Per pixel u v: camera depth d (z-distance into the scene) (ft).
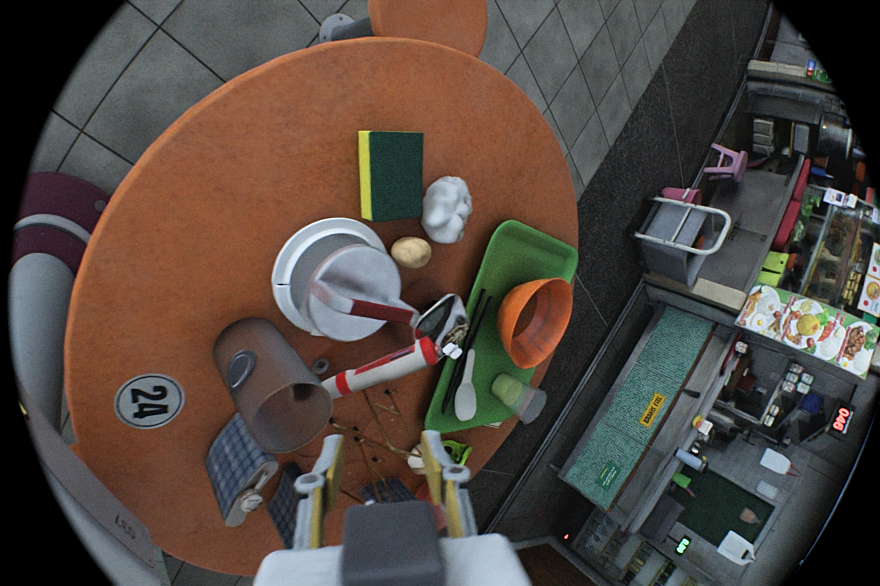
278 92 1.160
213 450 1.410
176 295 1.177
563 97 5.728
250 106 1.123
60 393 1.453
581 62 5.708
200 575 4.463
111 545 0.859
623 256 9.243
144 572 0.951
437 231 1.666
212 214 1.167
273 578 0.393
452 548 0.460
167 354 1.217
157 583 0.989
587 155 6.699
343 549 0.366
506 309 2.161
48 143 2.233
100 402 1.113
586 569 13.074
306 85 1.207
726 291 9.062
